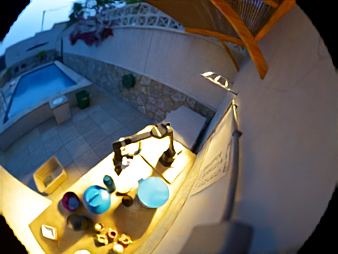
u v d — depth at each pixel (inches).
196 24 41.20
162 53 73.85
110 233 16.64
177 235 10.39
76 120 82.82
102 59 111.75
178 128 58.09
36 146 48.55
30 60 165.12
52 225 10.67
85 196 17.58
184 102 84.22
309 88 2.47
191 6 22.60
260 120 9.89
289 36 3.91
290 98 4.97
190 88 77.27
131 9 61.74
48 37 185.91
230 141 16.94
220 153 18.76
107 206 18.34
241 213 5.06
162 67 80.22
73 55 151.45
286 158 3.88
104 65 113.69
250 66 24.78
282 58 6.60
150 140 44.57
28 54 140.30
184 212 15.28
